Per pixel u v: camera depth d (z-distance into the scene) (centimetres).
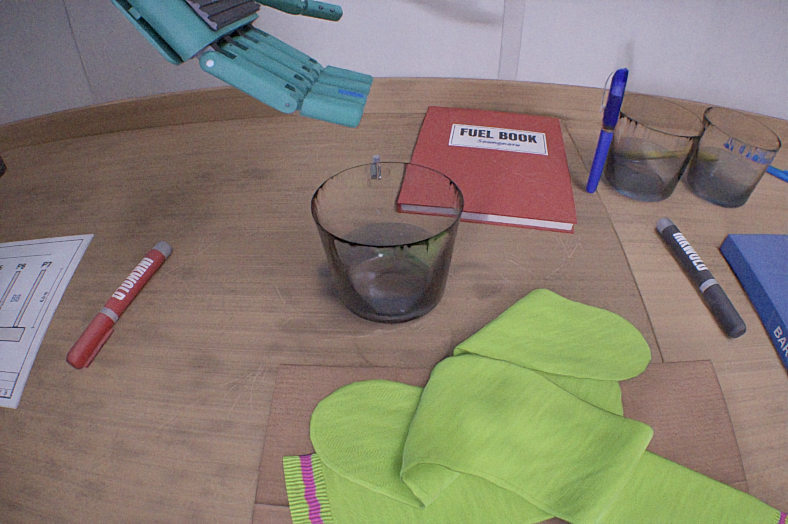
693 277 36.4
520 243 40.2
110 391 30.0
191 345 33.0
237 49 22.0
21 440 26.3
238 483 25.8
